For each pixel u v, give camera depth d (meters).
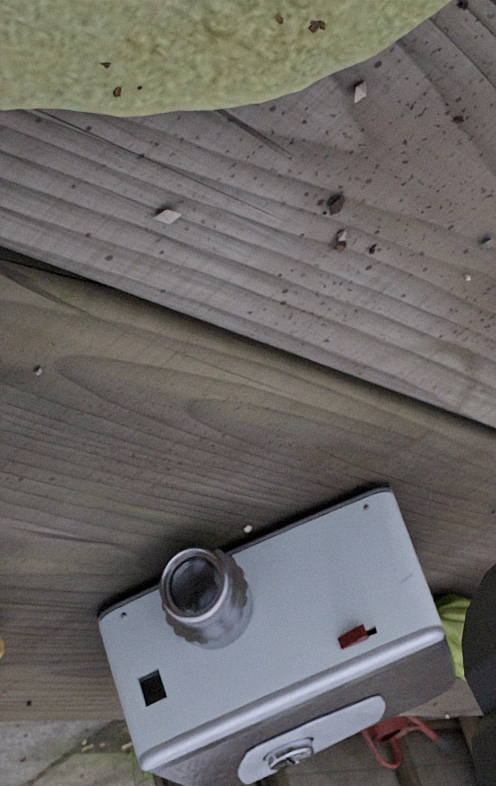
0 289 0.281
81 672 0.502
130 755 3.544
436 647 0.441
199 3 0.225
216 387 0.351
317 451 0.409
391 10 0.244
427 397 0.405
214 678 0.433
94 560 0.418
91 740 3.309
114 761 3.537
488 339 0.386
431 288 0.348
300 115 0.268
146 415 0.351
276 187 0.286
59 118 0.243
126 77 0.233
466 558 0.555
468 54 0.271
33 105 0.230
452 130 0.291
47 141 0.247
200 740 0.430
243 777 0.509
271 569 0.439
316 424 0.393
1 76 0.222
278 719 0.447
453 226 0.326
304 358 0.367
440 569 0.555
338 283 0.329
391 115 0.279
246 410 0.369
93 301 0.299
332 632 0.430
